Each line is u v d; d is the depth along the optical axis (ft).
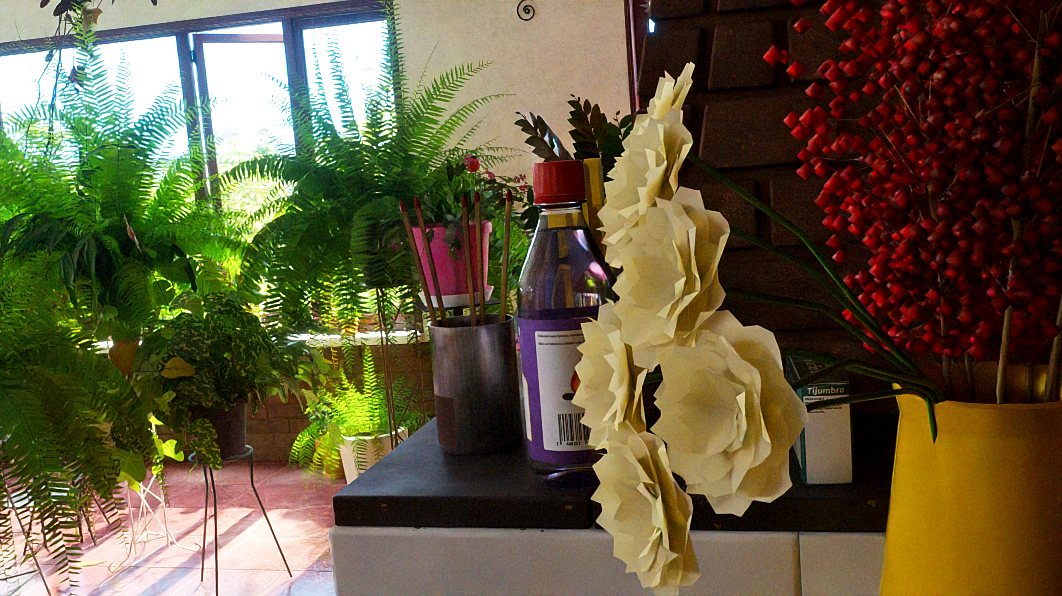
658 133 1.292
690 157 1.443
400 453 2.658
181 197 11.496
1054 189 1.295
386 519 2.324
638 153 1.348
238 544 12.450
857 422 2.616
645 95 2.879
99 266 11.311
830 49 2.764
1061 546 1.476
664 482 1.177
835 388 2.124
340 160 11.235
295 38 15.249
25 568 12.199
